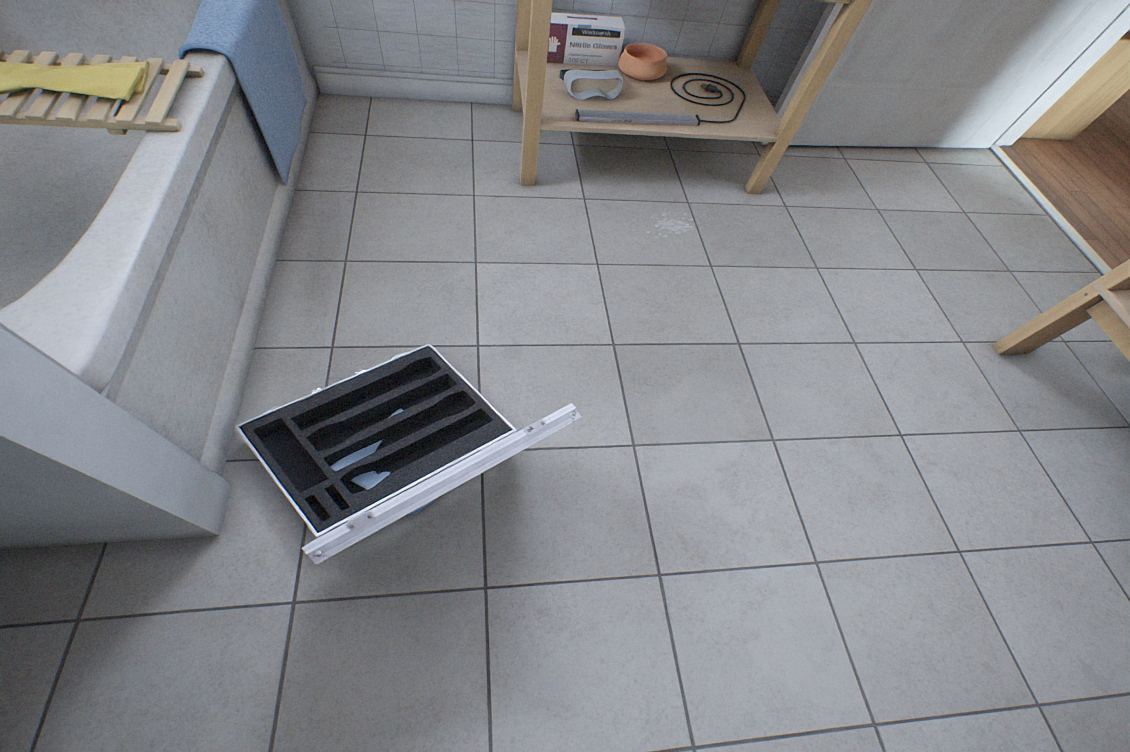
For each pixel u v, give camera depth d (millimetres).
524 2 1534
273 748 818
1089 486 1263
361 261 1382
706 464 1174
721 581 1038
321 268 1351
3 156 1299
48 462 612
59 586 903
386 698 870
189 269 959
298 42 1609
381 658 899
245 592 930
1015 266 1693
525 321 1334
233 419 1088
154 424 843
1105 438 1349
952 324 1512
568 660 931
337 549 669
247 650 883
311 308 1279
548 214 1565
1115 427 1375
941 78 1750
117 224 820
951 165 1982
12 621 869
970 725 951
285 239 1391
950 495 1204
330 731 838
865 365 1390
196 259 984
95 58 1008
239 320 1153
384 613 937
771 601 1028
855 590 1059
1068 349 1512
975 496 1210
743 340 1385
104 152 1364
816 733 916
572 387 1243
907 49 1641
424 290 1351
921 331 1482
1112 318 1228
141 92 965
